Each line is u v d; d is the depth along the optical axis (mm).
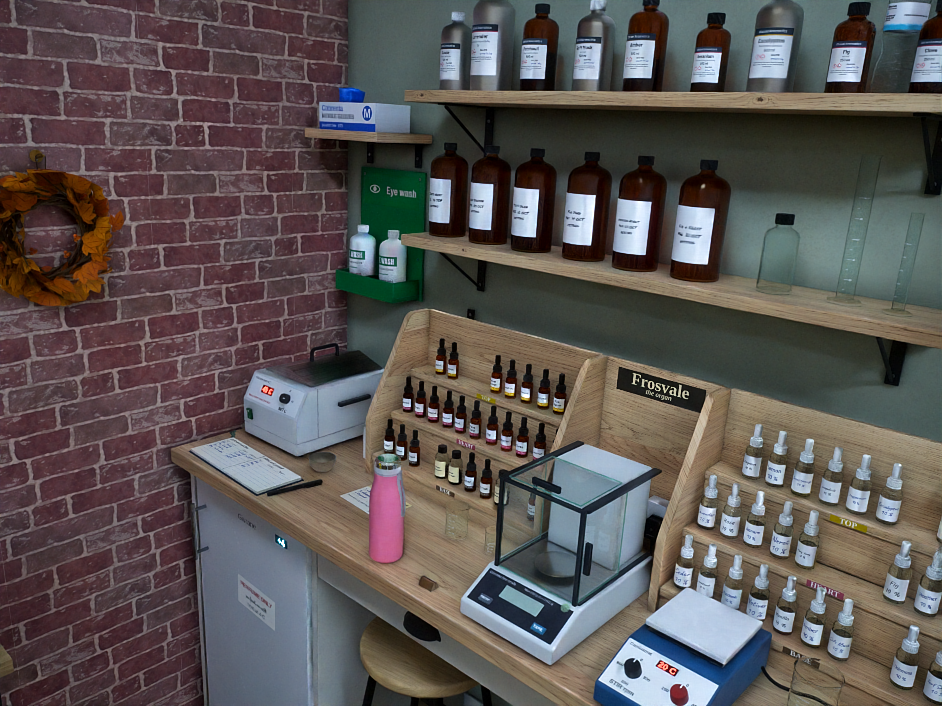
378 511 1541
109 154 1804
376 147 2220
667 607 1301
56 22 1661
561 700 1256
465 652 1475
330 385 2067
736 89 1502
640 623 1424
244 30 1980
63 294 1755
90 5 1702
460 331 1941
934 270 1330
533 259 1655
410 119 2109
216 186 2021
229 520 2017
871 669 1244
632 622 1425
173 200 1943
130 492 2037
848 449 1353
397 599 1507
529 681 1298
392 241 2135
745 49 1477
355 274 2209
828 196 1424
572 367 1726
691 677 1178
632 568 1458
